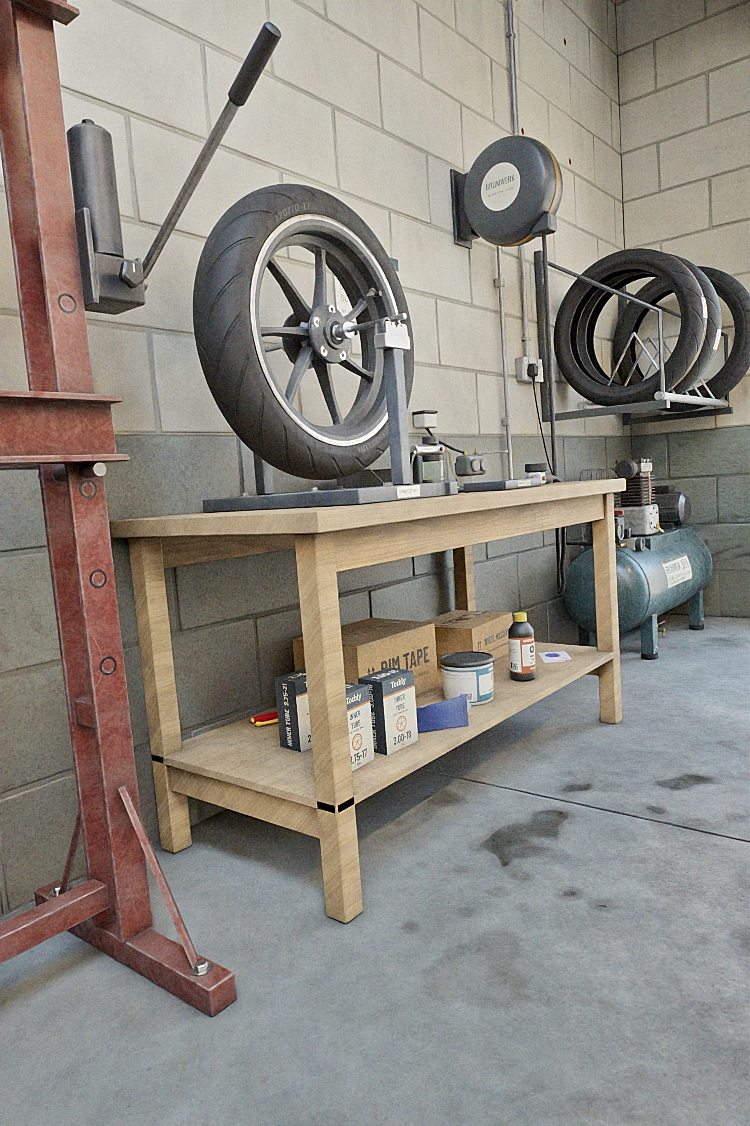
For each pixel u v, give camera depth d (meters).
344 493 1.405
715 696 2.455
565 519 1.998
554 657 2.218
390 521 1.361
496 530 1.726
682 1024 1.035
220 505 1.630
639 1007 1.073
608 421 3.618
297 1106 0.945
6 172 1.162
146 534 1.514
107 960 1.275
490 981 1.152
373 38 2.243
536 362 2.967
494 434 2.812
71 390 1.162
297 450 1.503
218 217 1.808
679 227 3.571
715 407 3.578
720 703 2.381
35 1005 1.173
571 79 3.267
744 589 3.597
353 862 1.339
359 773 1.438
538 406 3.066
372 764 1.479
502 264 2.836
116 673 1.227
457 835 1.630
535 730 2.257
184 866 1.581
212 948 1.288
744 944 1.195
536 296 3.032
